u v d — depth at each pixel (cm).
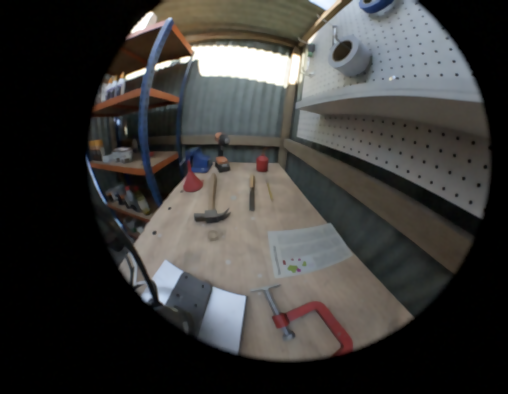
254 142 82.3
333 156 45.6
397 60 8.2
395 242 14.6
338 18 15.4
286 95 79.5
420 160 8.8
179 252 10.3
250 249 20.0
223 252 16.6
